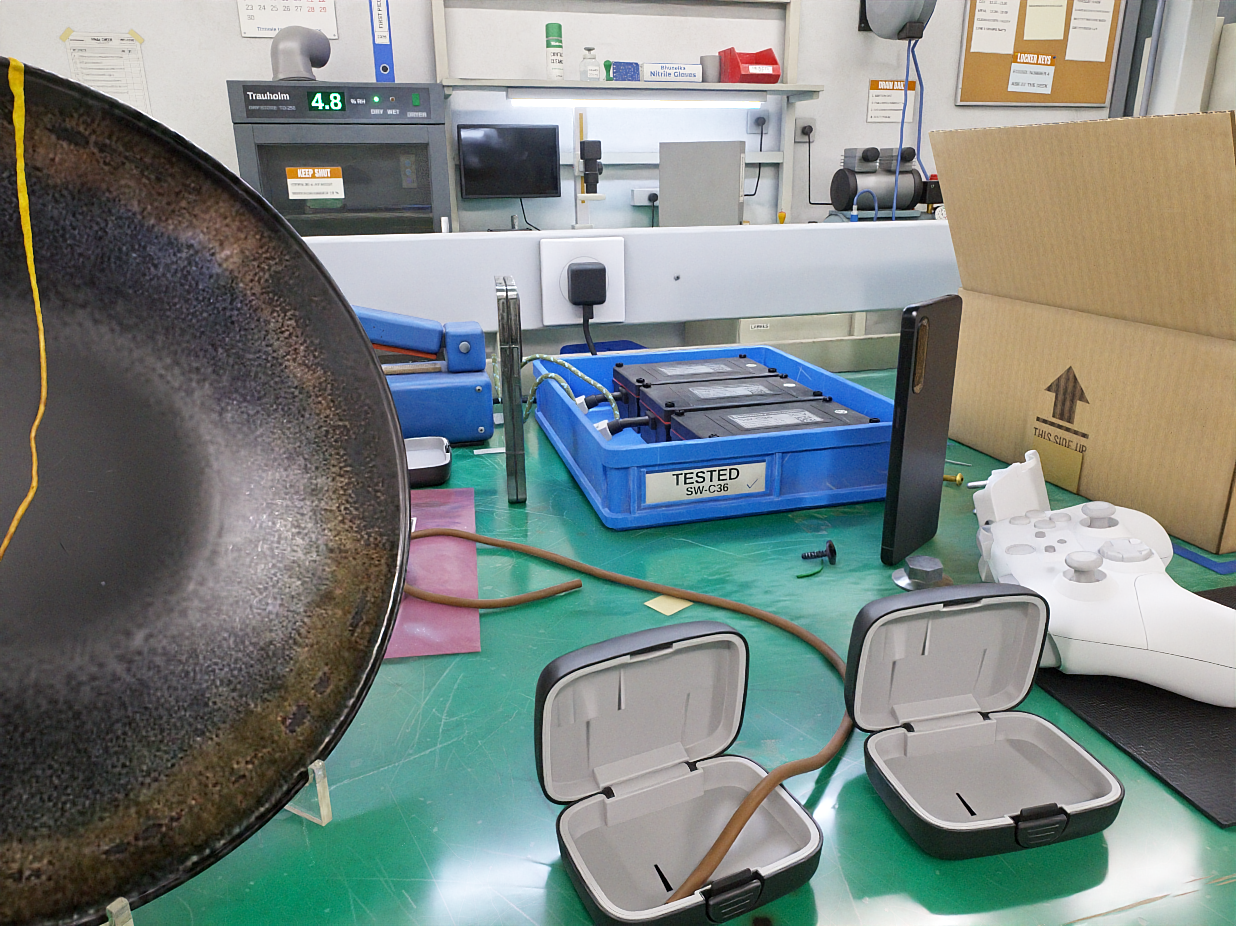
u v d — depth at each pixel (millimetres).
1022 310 665
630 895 277
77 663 286
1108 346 592
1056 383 640
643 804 311
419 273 827
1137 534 470
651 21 3146
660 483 569
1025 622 351
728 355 860
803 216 3525
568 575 515
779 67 3033
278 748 316
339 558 358
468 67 3032
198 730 303
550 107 3143
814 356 1002
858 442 597
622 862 290
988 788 324
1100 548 417
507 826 318
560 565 528
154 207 321
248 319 348
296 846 310
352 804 330
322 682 336
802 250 924
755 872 273
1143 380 568
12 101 281
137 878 267
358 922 278
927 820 294
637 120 3238
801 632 440
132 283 319
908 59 3129
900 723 347
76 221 303
